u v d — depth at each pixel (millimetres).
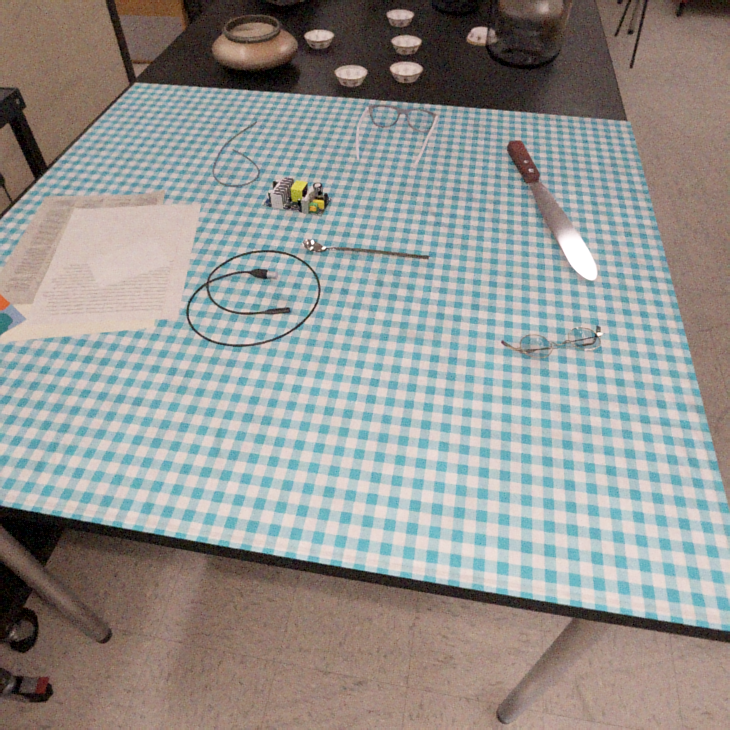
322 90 1296
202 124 1194
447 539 609
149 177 1064
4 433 697
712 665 1346
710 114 3124
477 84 1315
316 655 1367
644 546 603
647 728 1264
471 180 1054
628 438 690
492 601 596
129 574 1493
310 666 1351
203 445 686
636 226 963
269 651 1373
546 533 613
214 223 971
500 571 587
